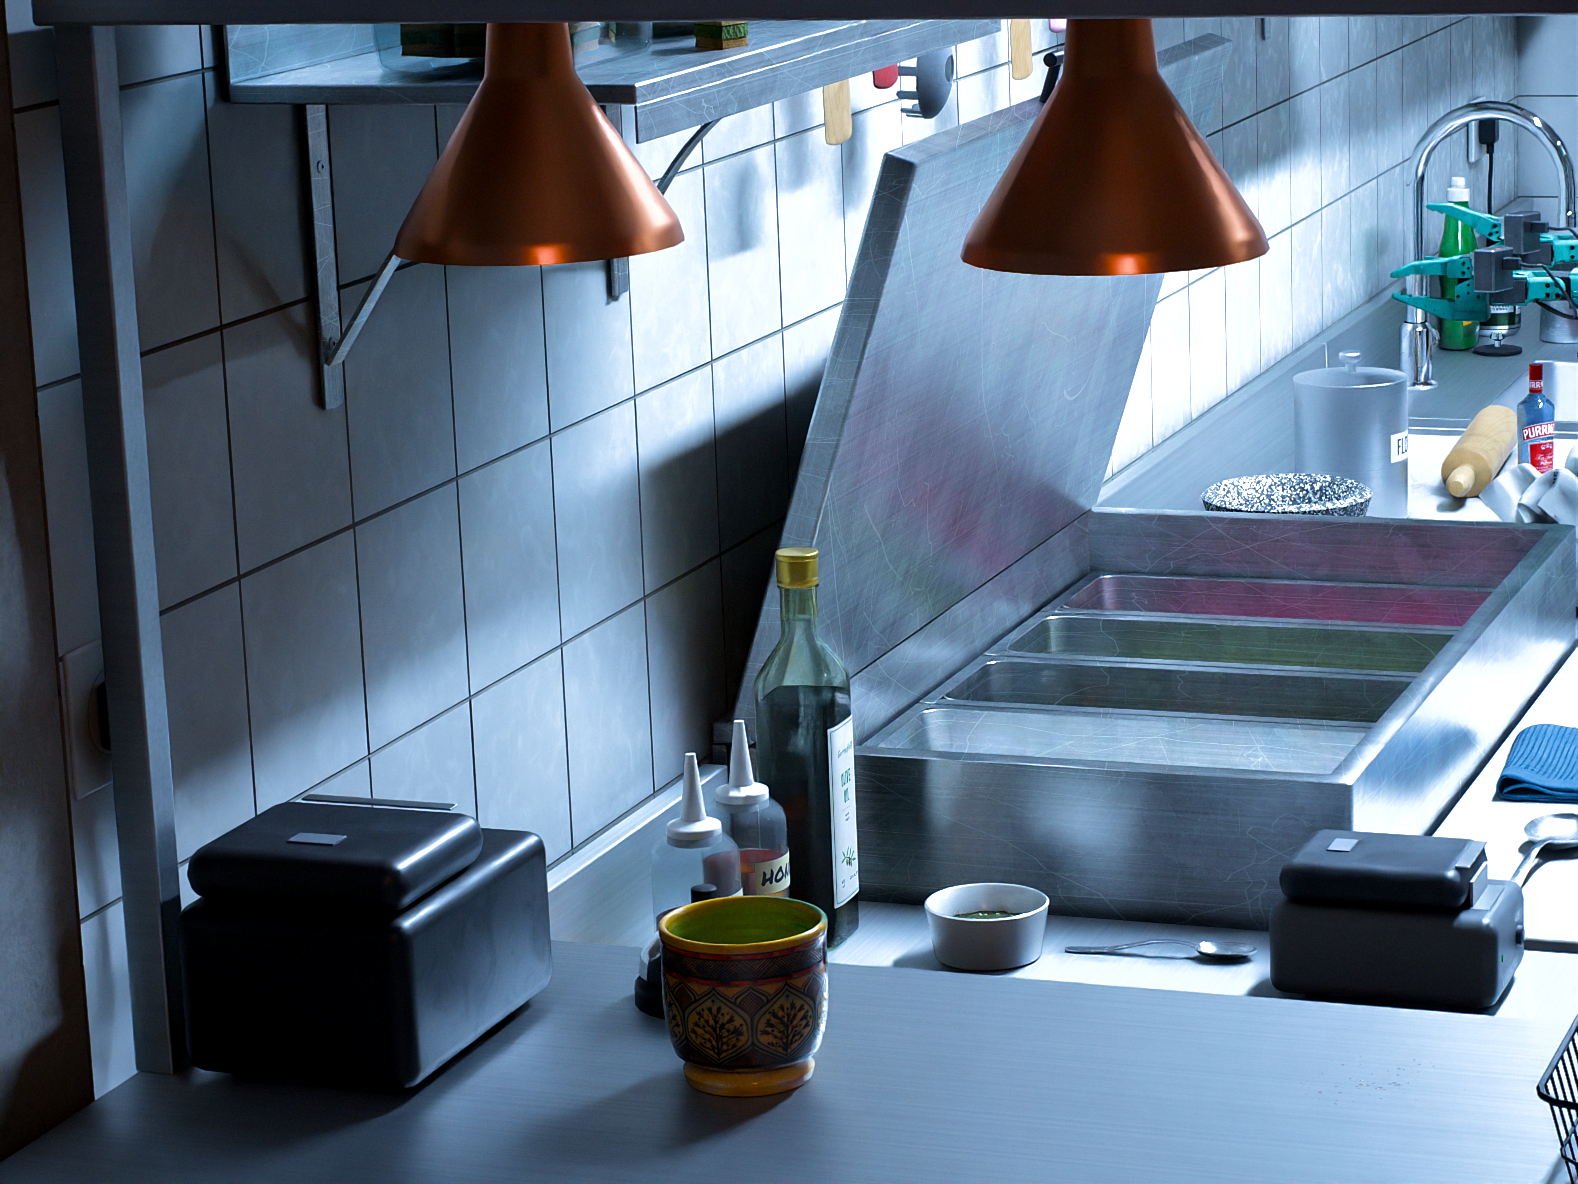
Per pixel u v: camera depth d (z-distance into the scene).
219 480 2.379
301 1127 2.120
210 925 2.165
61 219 2.203
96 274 2.113
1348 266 5.040
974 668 3.553
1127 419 4.152
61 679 2.223
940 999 2.282
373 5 2.000
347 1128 2.116
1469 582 3.786
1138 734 3.363
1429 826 3.197
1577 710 3.536
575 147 2.106
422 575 2.637
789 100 3.218
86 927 2.259
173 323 2.321
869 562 3.216
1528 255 4.322
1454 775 3.280
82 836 2.251
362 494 2.552
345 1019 2.147
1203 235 1.983
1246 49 4.534
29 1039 2.131
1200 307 4.398
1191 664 3.537
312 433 2.486
